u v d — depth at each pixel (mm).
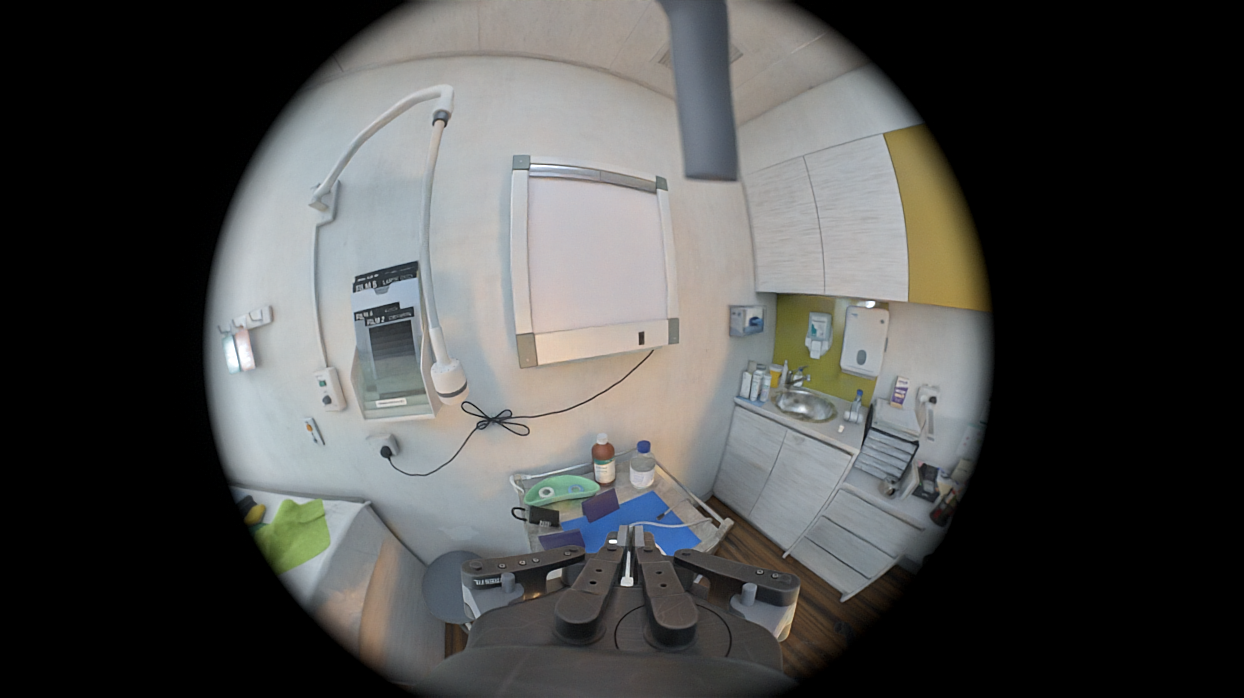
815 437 638
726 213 843
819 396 849
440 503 559
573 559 67
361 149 242
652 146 637
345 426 383
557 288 516
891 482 243
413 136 317
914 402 316
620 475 710
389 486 466
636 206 552
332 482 340
